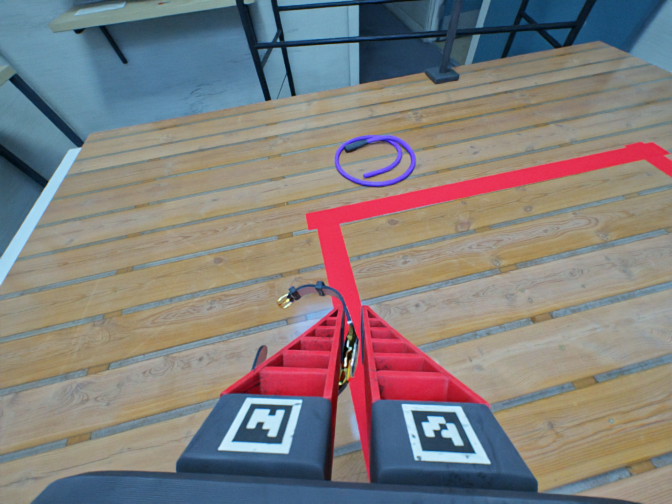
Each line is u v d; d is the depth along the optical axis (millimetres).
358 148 492
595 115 499
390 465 62
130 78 1603
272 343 297
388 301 316
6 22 1320
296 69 1740
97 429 261
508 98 554
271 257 364
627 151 436
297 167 472
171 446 249
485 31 930
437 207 395
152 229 410
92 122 1753
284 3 1468
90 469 243
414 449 66
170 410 266
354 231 380
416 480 62
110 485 53
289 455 64
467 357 275
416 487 54
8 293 361
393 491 52
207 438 69
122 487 53
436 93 587
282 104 607
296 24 1552
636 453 223
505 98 555
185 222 414
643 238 341
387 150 482
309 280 340
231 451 65
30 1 1281
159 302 337
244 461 63
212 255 373
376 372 98
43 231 425
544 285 314
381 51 2858
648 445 225
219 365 287
